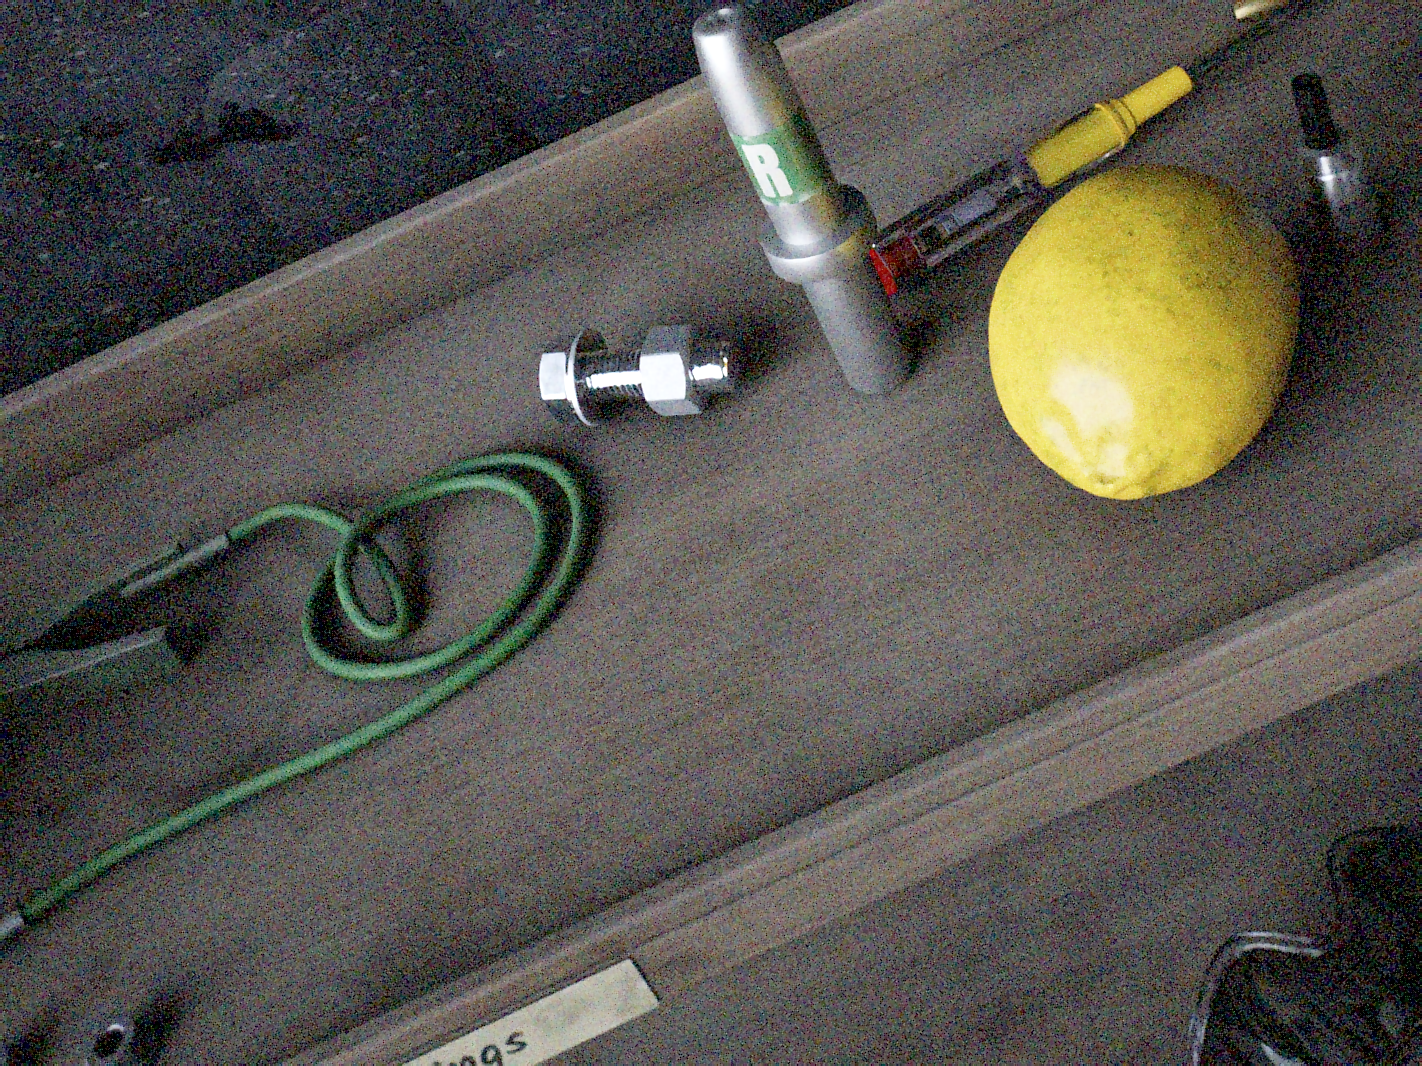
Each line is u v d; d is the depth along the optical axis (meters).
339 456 0.663
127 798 0.571
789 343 0.621
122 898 0.541
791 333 0.624
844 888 0.471
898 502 0.548
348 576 0.590
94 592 0.629
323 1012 0.486
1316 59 0.636
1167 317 0.477
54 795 0.584
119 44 0.691
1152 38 0.678
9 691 0.606
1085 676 0.479
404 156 0.753
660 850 0.486
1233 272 0.487
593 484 0.602
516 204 0.700
